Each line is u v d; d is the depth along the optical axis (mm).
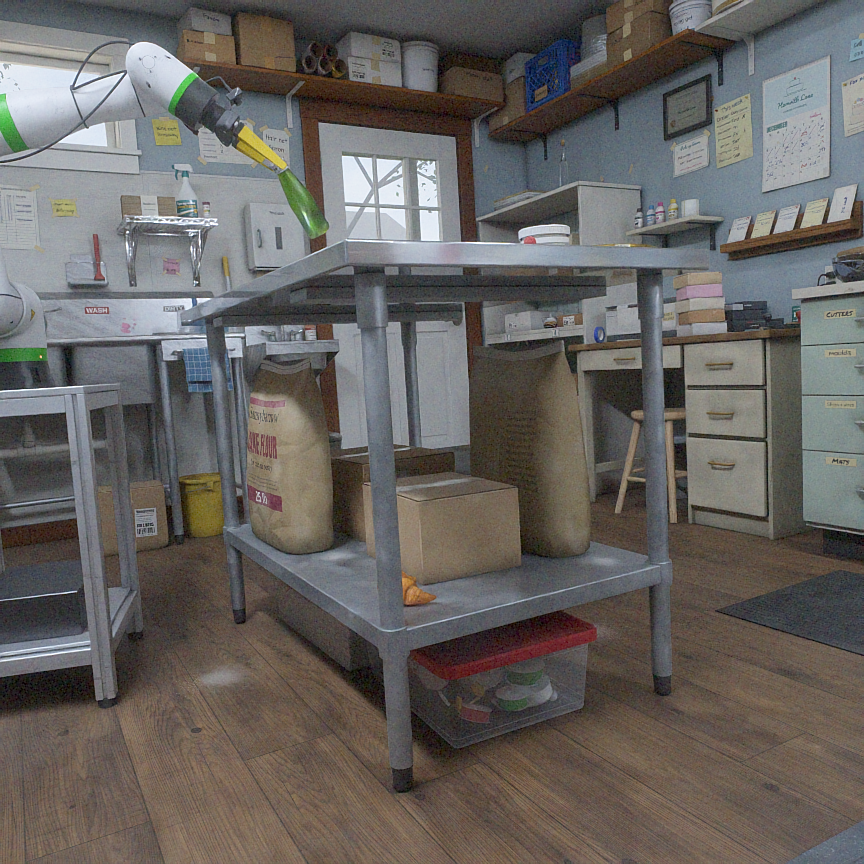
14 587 1748
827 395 2378
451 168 4390
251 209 3716
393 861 1081
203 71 3514
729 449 2822
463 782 1273
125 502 2039
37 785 1346
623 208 3772
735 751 1319
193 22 3405
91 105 1718
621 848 1079
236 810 1231
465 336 4498
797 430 2750
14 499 3379
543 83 4188
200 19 3423
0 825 1229
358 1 3545
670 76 3611
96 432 3530
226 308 1678
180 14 3567
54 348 2952
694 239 3581
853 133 2876
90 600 1622
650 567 1498
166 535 3185
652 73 3582
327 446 1788
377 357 1180
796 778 1226
